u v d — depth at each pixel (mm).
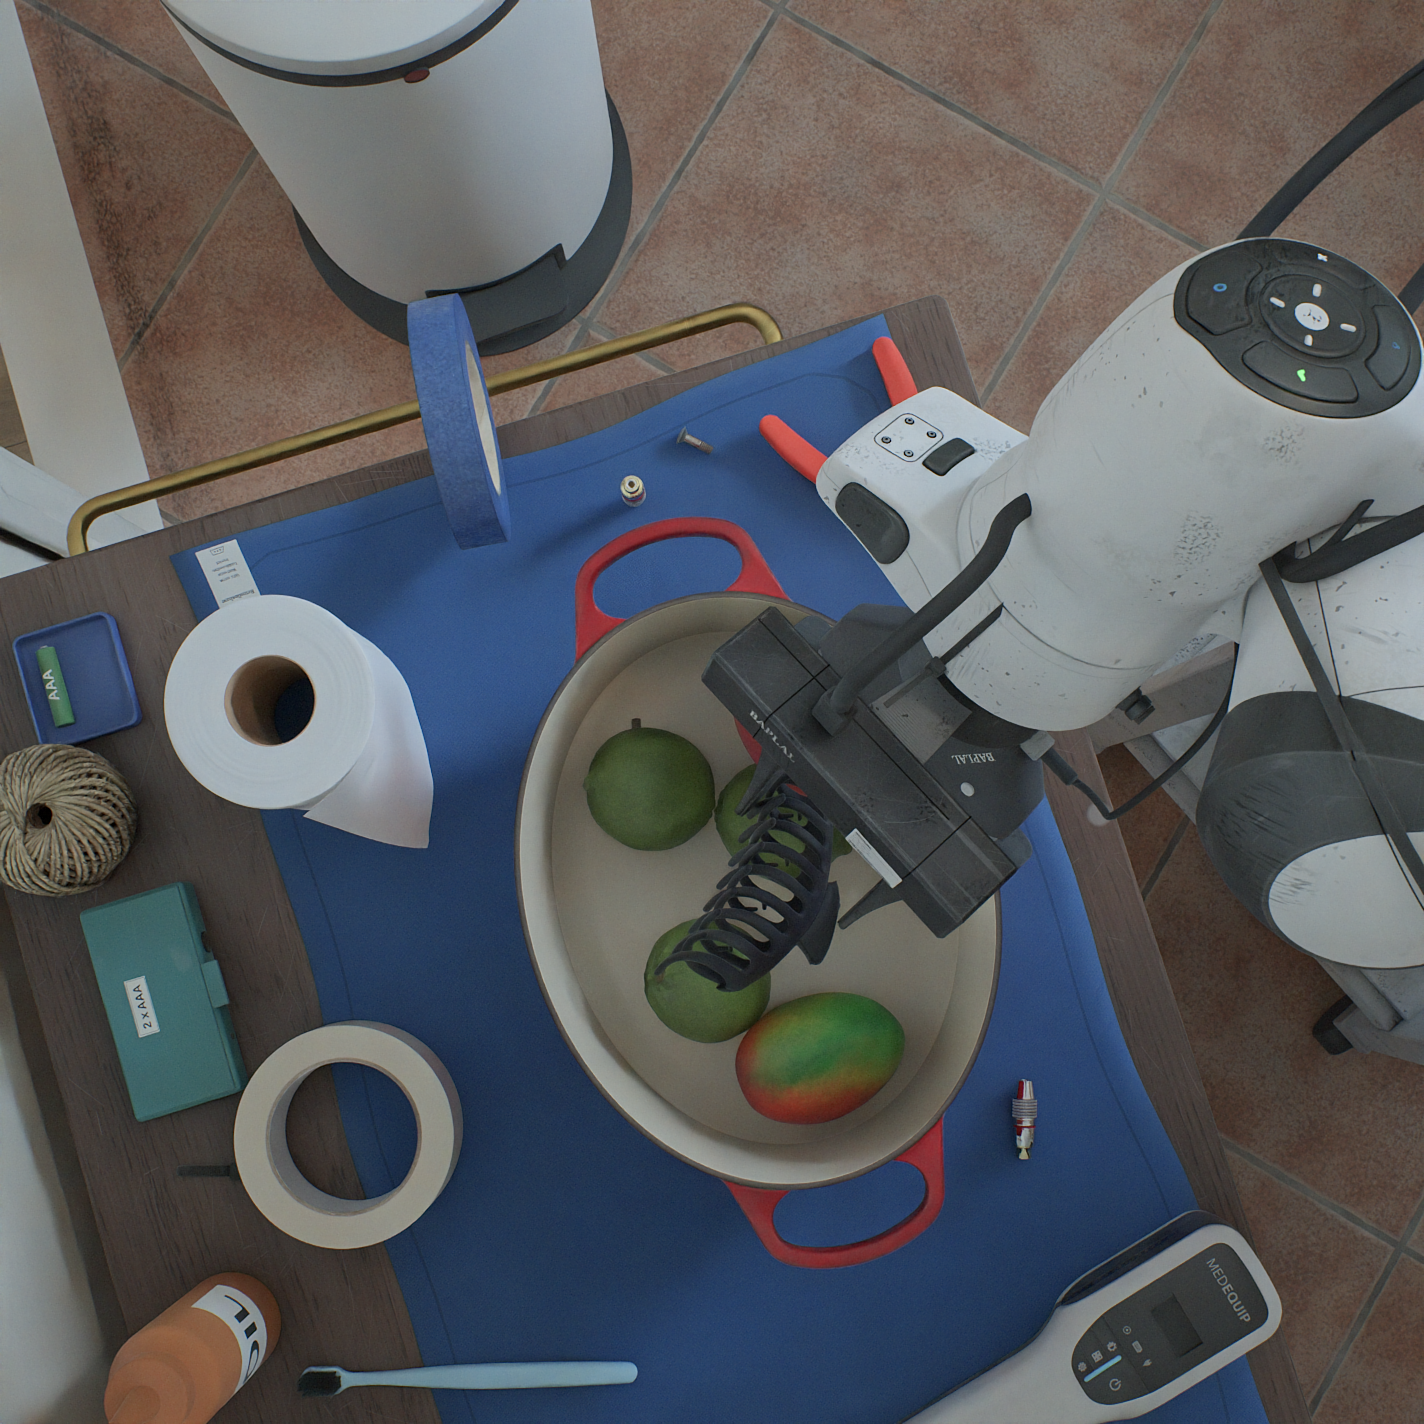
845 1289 1044
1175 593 603
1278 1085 1805
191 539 1080
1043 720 672
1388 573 578
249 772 961
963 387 1089
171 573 1079
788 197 1879
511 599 1077
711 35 1893
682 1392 1039
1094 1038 1056
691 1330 1042
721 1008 990
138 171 1880
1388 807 535
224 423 1858
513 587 1078
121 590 1078
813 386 1086
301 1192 1022
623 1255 1046
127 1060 1030
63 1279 1045
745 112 1886
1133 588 604
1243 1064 1807
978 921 988
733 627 1044
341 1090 1053
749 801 866
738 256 1874
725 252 1874
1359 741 541
